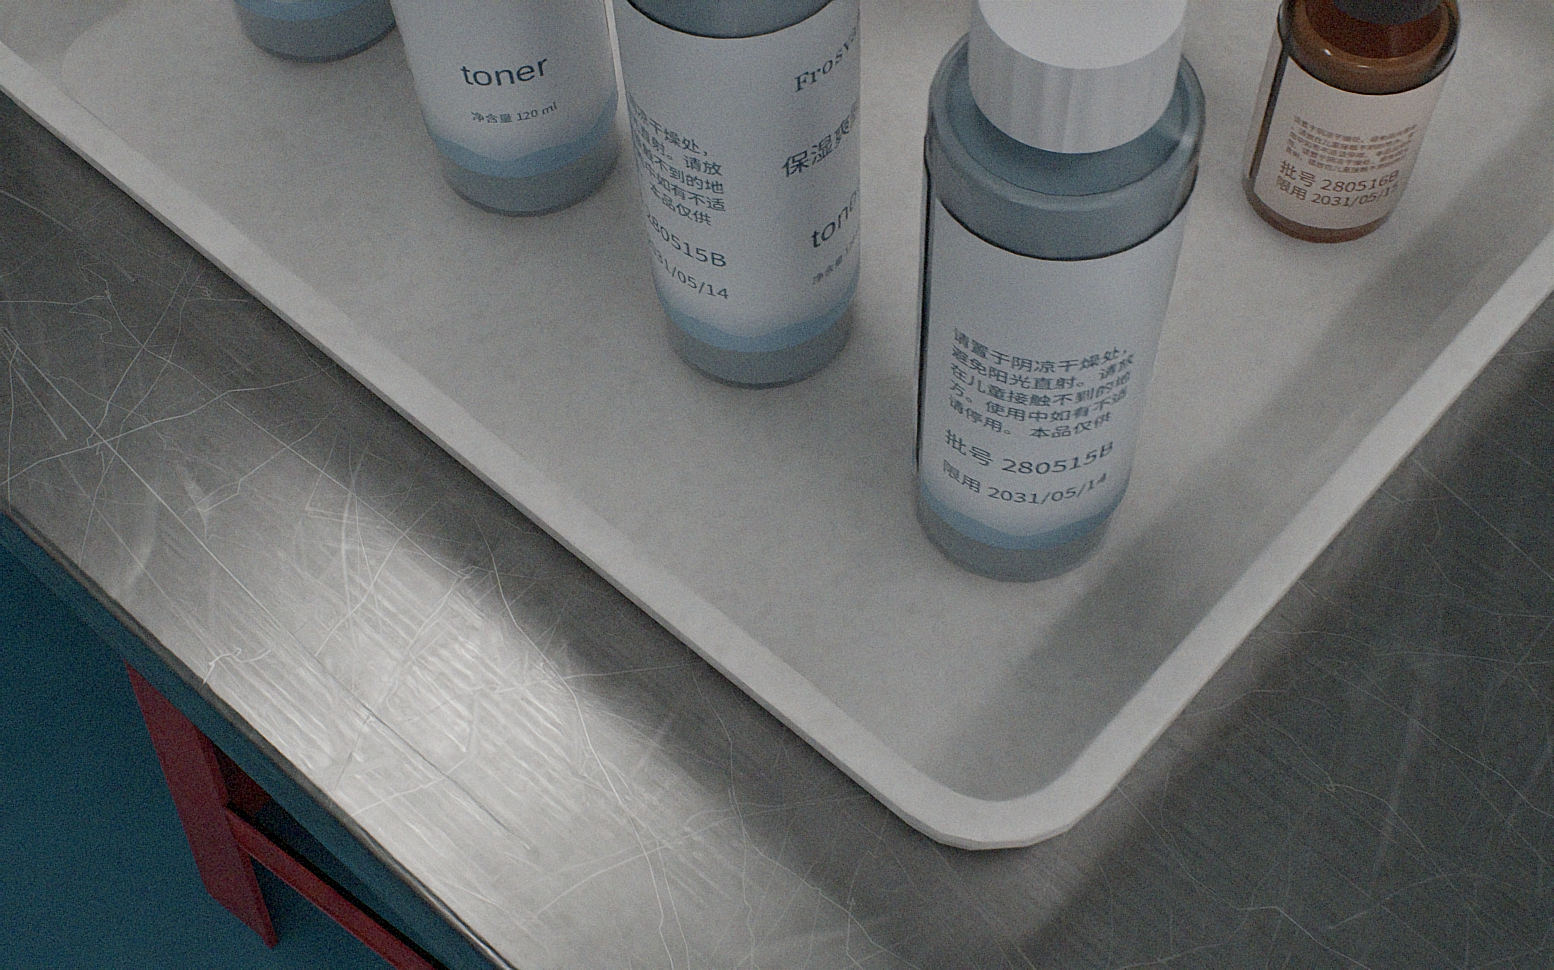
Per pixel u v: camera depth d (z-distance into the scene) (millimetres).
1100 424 333
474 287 418
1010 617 376
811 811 363
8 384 414
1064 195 284
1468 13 444
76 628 1258
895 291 414
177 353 416
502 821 363
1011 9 271
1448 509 390
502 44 379
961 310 312
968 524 363
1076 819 320
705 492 392
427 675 378
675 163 346
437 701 375
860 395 402
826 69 330
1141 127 279
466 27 375
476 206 428
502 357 409
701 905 354
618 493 392
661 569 342
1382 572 383
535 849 360
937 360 330
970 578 381
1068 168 287
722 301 375
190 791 1018
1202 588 377
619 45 337
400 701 376
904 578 381
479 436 357
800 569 383
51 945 1157
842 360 406
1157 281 306
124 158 390
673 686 376
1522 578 382
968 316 312
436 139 413
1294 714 369
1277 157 401
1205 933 349
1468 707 369
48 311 422
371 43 452
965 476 351
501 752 370
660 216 364
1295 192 404
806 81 328
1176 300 411
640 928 353
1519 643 375
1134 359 322
